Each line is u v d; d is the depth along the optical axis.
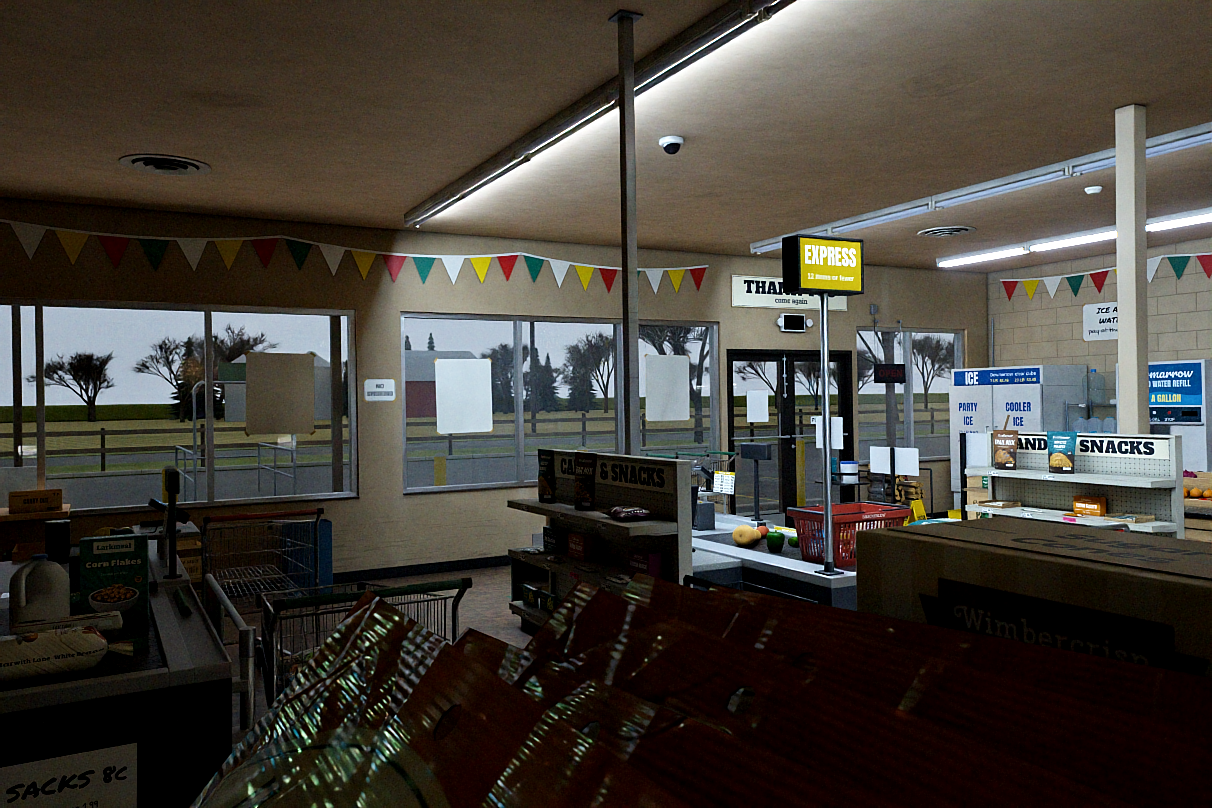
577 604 0.302
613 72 4.605
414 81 4.694
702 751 0.179
